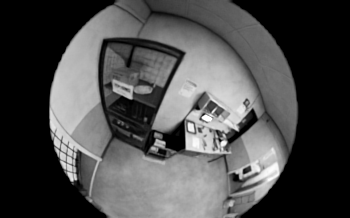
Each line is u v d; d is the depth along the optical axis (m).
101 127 0.780
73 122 0.203
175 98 1.277
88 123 0.463
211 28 0.426
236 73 0.826
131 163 1.094
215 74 0.931
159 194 0.776
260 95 0.900
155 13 0.317
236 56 0.639
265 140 0.826
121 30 0.285
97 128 0.672
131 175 0.893
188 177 1.307
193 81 1.058
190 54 0.801
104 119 0.839
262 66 0.296
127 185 0.675
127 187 0.638
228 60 0.733
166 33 0.605
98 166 0.589
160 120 1.653
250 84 0.853
